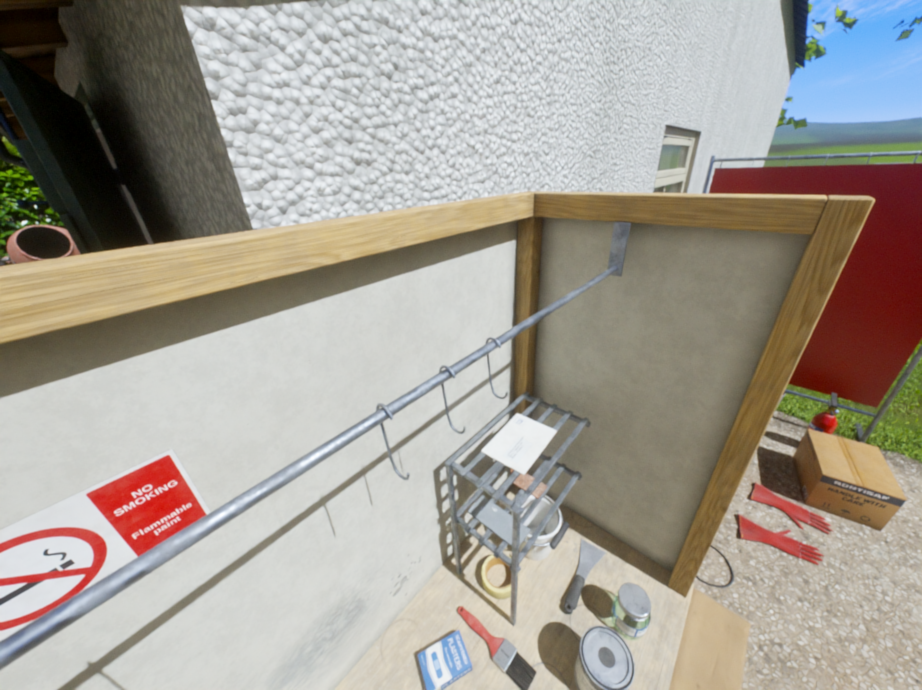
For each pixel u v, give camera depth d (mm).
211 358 394
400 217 487
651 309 703
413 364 653
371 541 701
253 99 422
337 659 721
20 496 309
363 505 654
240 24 395
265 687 591
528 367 943
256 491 226
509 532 797
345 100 505
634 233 671
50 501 324
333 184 525
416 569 866
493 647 787
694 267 625
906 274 1865
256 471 472
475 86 686
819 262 484
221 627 496
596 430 914
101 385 329
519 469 723
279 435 484
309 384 498
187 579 441
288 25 429
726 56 2219
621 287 727
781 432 2384
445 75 626
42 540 327
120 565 381
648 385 769
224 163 441
